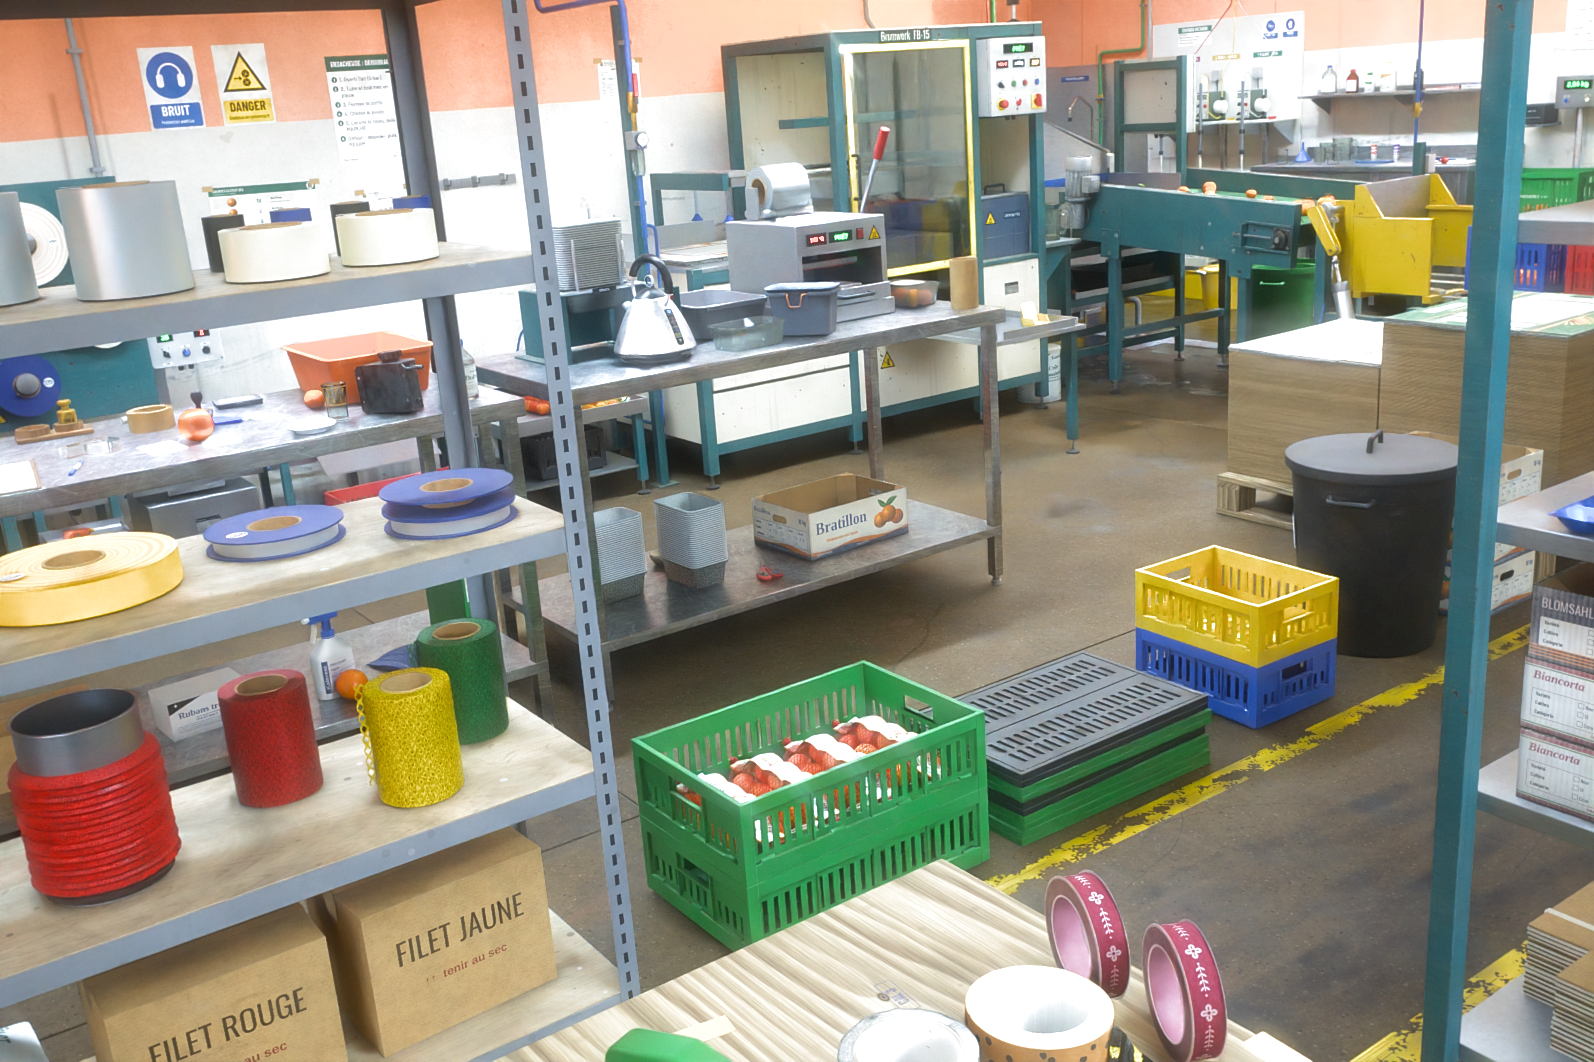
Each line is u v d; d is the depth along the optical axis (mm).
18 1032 2313
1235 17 10223
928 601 4671
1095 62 11354
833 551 4542
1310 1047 2444
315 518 2350
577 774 2429
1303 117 9988
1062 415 7072
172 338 5360
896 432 6969
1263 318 7748
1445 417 4612
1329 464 3887
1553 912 2304
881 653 4271
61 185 5031
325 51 5883
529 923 2556
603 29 6559
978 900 1361
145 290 1971
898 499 4668
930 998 1221
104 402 5245
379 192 6117
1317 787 3309
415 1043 2458
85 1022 2760
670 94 6816
